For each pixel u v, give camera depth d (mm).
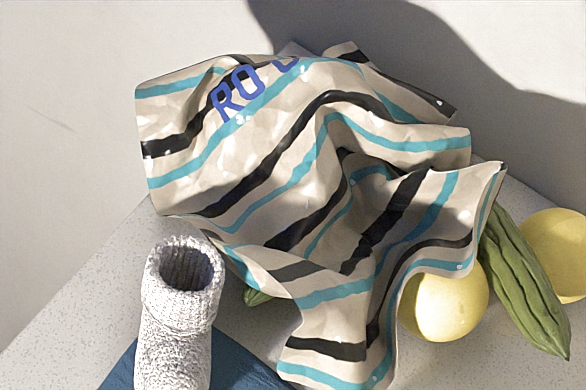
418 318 877
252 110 904
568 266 905
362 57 995
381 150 900
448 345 916
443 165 917
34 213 1450
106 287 889
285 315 904
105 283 891
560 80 930
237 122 906
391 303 867
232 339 884
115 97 1229
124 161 1290
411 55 992
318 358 837
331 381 843
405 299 879
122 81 1207
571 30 897
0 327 1685
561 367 924
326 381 844
